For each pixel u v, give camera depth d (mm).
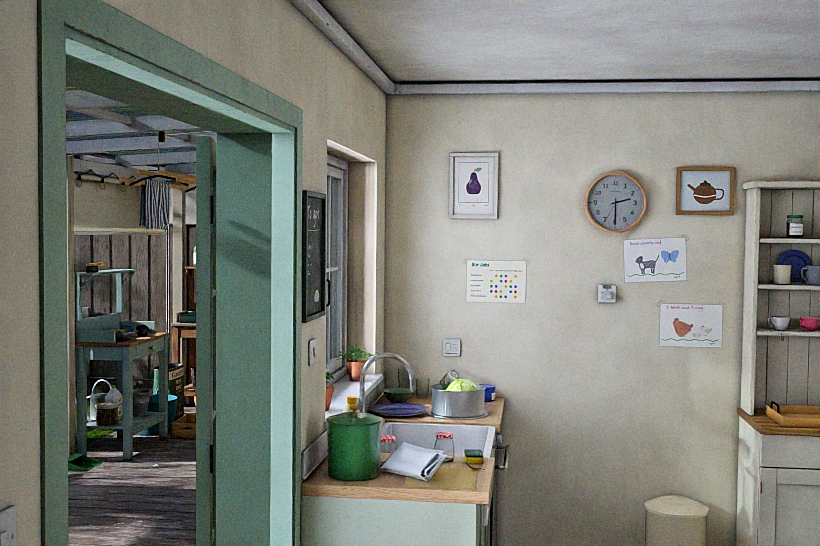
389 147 4744
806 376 4527
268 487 2980
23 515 1391
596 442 4683
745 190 4540
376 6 3133
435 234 4735
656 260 4603
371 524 3057
